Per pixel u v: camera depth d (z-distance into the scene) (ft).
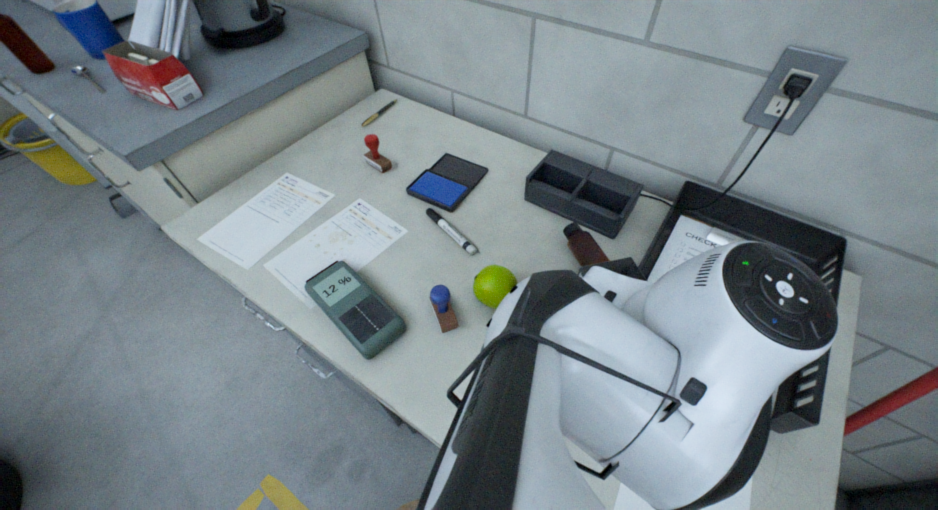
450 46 2.714
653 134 2.302
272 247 2.268
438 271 2.151
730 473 0.698
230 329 4.697
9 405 4.170
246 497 3.625
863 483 3.370
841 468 3.402
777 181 2.084
